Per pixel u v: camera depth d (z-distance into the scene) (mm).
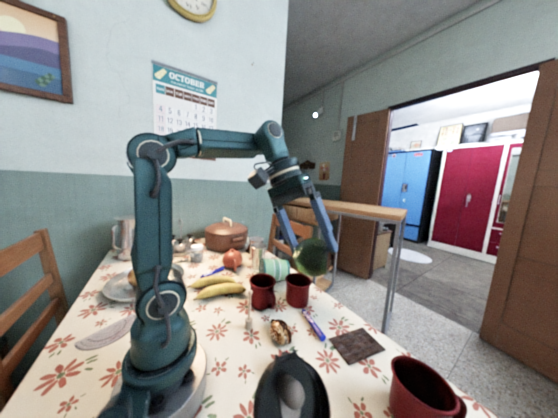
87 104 815
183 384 301
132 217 814
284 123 3620
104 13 806
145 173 237
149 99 933
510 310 1262
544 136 1136
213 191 1175
